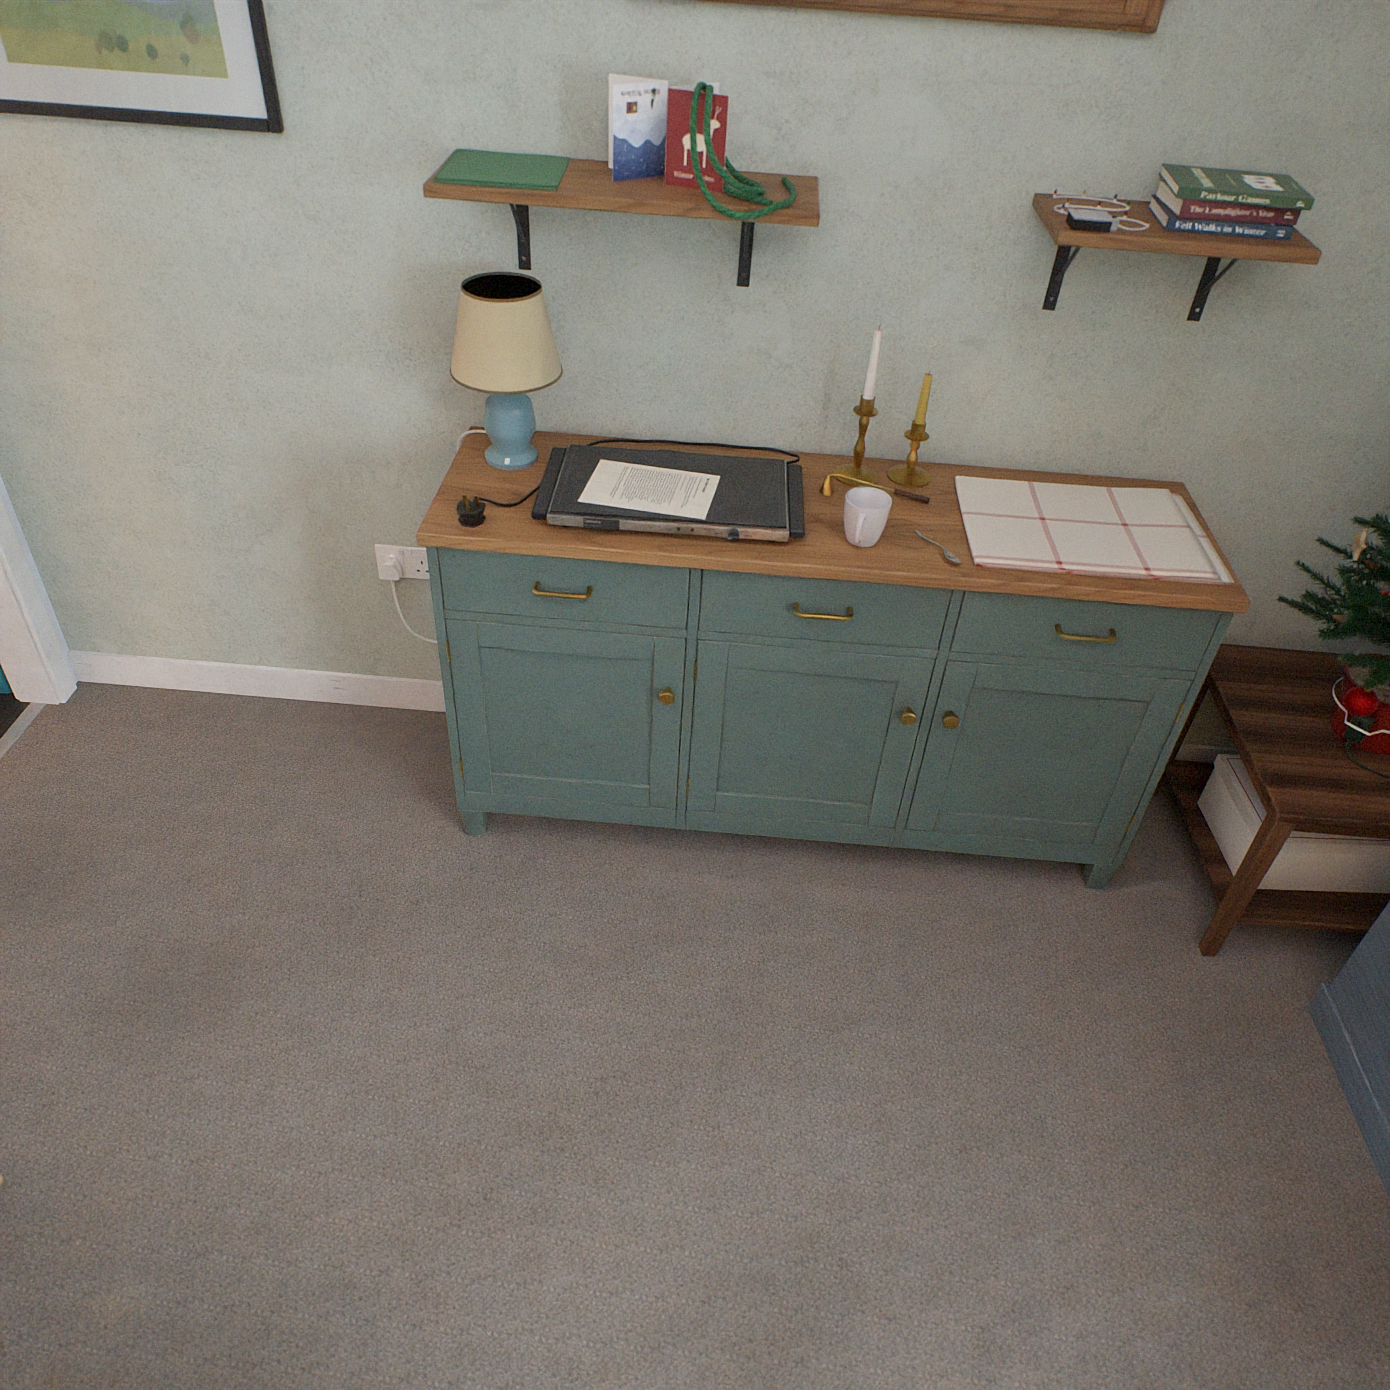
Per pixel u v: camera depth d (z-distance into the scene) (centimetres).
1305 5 176.1
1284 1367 173.5
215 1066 203.8
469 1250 180.8
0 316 224.8
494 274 204.0
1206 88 184.4
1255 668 241.2
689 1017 217.3
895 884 246.8
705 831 256.3
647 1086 205.3
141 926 227.2
